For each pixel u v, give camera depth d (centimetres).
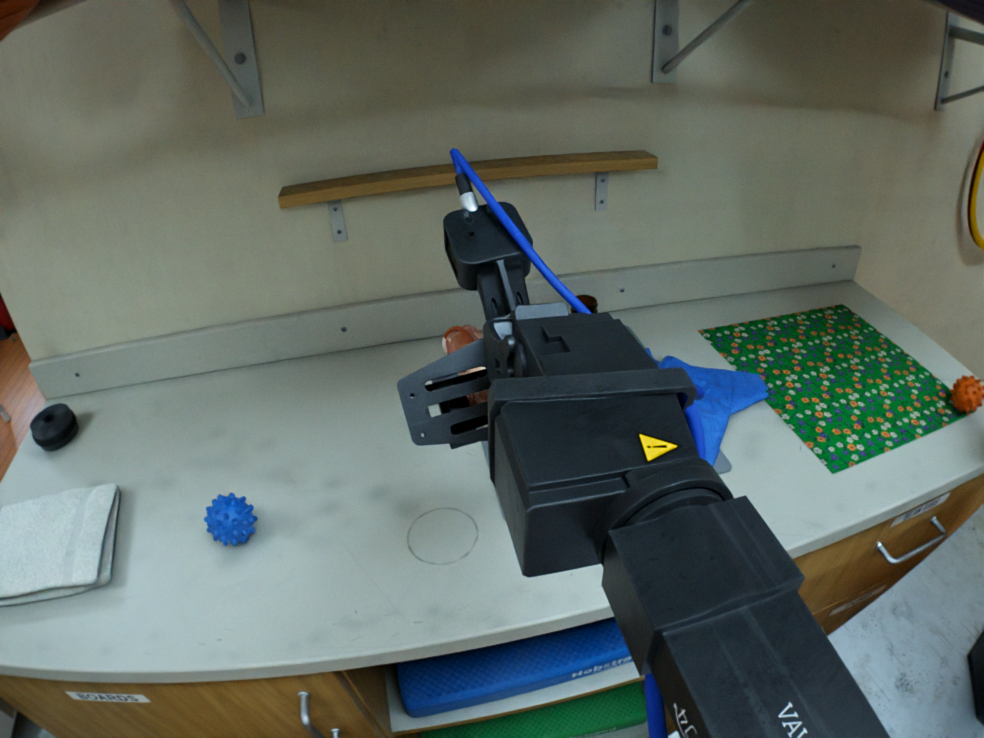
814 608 71.9
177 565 53.0
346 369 82.8
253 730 56.2
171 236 71.5
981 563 54.8
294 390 78.8
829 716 9.8
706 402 72.6
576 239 87.3
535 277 89.6
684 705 11.3
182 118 63.0
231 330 80.1
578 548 16.5
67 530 51.4
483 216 33.4
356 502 61.3
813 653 11.3
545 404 18.7
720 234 92.7
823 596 70.0
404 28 64.0
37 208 62.6
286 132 68.0
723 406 71.1
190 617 47.8
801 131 84.2
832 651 11.2
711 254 94.6
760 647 11.7
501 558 54.8
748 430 68.8
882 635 50.1
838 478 60.7
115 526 56.8
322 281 81.5
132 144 62.7
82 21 51.1
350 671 56.7
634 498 15.2
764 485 60.9
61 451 67.3
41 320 71.9
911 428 66.4
